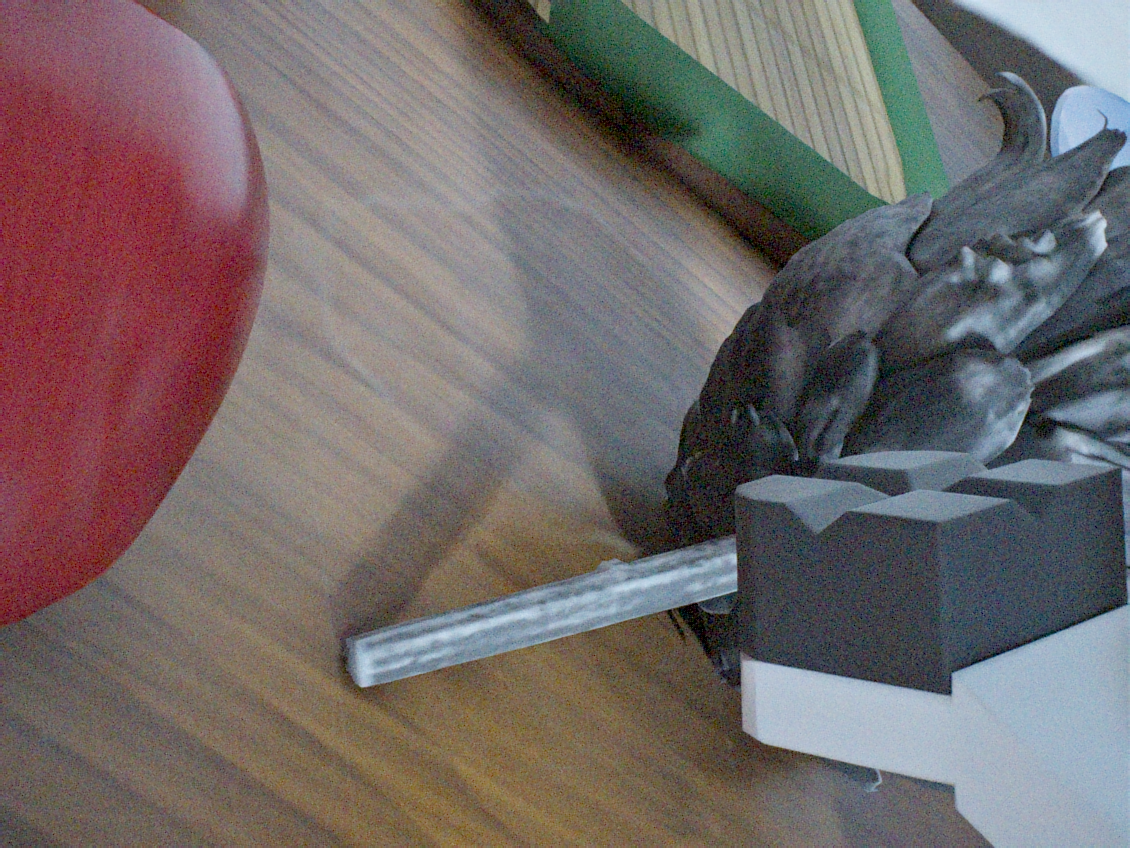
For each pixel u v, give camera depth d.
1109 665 0.117
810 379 0.267
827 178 0.401
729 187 0.375
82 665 0.208
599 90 0.356
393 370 0.276
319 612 0.241
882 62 0.461
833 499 0.122
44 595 0.194
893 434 0.257
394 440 0.268
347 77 0.302
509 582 0.273
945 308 0.264
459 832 0.241
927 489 0.126
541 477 0.291
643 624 0.293
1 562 0.187
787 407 0.268
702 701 0.296
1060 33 0.563
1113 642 0.119
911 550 0.113
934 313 0.263
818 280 0.274
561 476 0.295
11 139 0.181
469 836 0.242
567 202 0.336
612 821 0.265
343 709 0.236
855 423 0.261
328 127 0.292
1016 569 0.116
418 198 0.301
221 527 0.235
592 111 0.359
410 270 0.290
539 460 0.293
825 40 0.441
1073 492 0.120
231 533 0.236
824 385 0.264
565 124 0.349
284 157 0.280
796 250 0.386
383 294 0.282
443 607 0.260
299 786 0.224
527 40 0.348
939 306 0.264
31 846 0.192
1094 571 0.122
